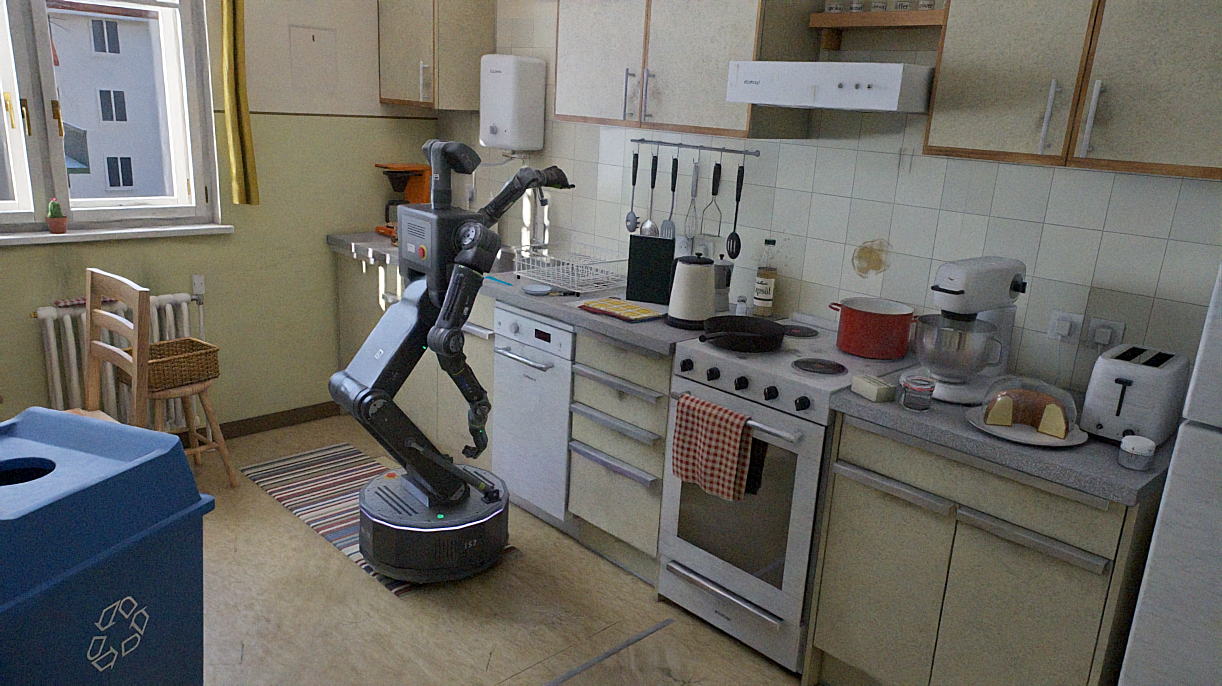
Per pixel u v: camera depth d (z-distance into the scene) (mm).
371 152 4276
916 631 2302
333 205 4205
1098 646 1984
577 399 3135
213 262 3885
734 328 2835
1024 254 2526
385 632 2747
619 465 2984
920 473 2225
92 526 1752
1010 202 2532
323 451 4023
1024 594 2084
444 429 3799
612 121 3154
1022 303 2550
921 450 2213
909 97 2270
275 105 3913
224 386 4048
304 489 3645
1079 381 2474
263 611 2822
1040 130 2142
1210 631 1768
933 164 2675
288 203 4053
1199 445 1730
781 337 2656
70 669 1754
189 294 3847
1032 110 2148
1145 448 1927
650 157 3487
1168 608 1814
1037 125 2145
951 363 2293
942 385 2335
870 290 2887
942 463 2178
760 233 3164
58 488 1771
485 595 2974
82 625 1761
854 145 2851
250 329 4068
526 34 3903
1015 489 2060
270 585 2965
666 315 2977
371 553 2985
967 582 2180
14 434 2004
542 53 3847
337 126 4129
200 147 3784
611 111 3151
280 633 2717
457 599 2942
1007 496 2076
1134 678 1882
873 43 2764
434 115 4467
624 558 3182
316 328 4292
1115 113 2025
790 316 3125
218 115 3759
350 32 4071
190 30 3657
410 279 2934
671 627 2856
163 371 3373
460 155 2783
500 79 3781
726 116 2795
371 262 3961
